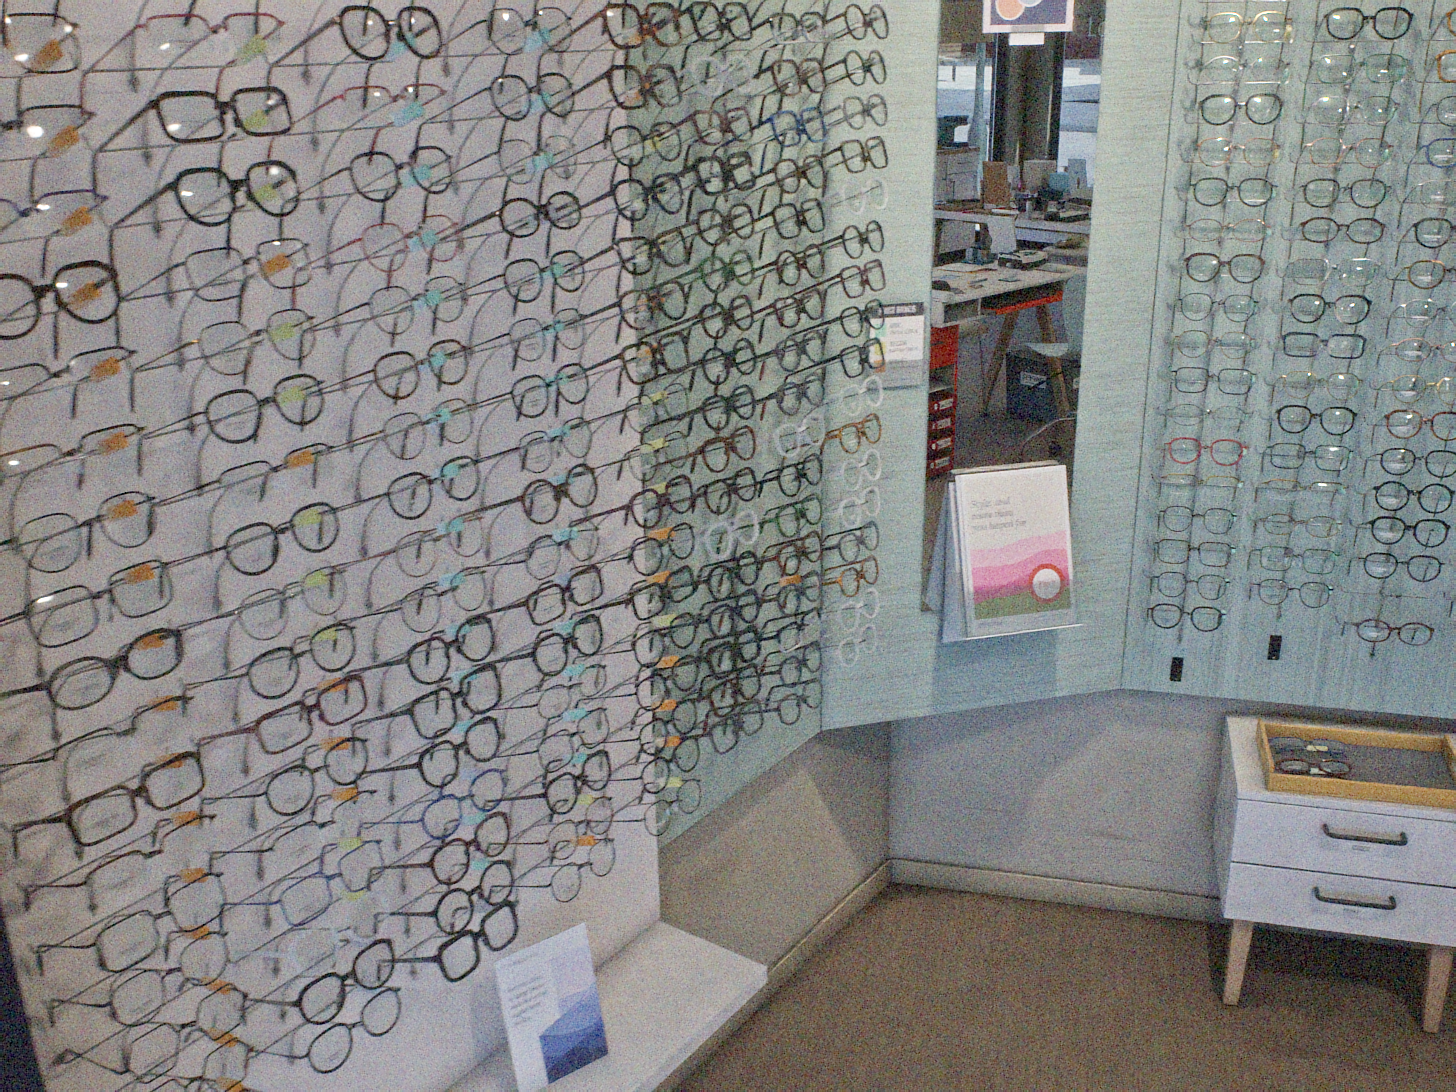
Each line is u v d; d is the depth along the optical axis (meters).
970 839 3.088
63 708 1.173
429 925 1.799
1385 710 2.714
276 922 1.588
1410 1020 2.700
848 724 2.696
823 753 2.807
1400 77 2.217
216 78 1.306
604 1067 1.925
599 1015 1.937
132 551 1.351
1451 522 2.563
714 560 2.275
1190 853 2.969
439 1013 1.848
